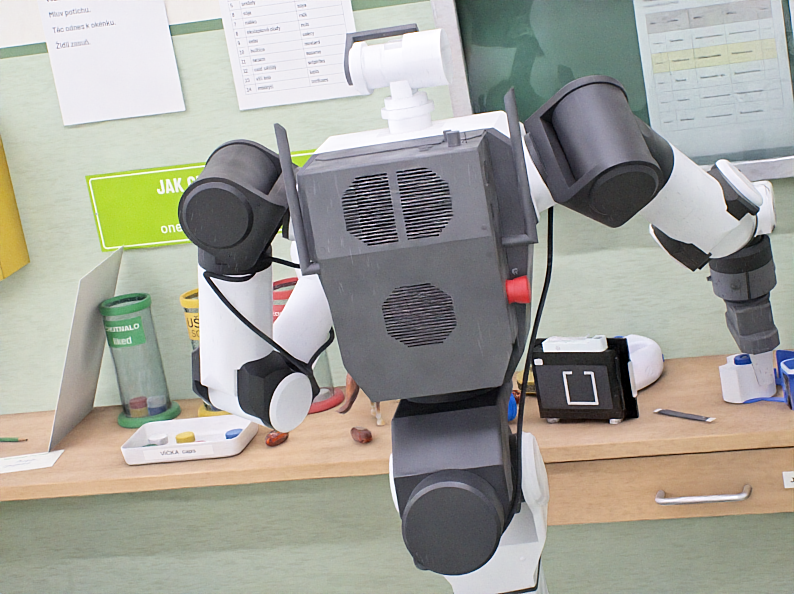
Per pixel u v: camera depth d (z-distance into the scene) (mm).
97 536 3700
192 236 2526
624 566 3453
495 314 2417
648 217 2605
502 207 2478
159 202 3476
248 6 3339
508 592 2724
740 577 3406
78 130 3482
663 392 3173
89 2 3408
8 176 3529
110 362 3593
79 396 3501
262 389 2635
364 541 3565
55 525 3715
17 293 3601
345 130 3360
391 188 2372
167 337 3551
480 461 2469
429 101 2560
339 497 3553
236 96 3392
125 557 3697
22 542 3743
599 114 2480
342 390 3463
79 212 3526
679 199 2577
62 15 3427
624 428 3050
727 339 3295
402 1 3274
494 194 2453
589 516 3057
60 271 3567
